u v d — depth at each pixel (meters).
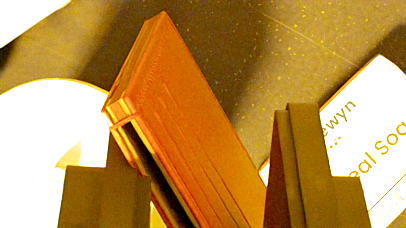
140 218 0.159
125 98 0.166
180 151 0.179
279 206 0.176
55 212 0.451
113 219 0.156
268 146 0.555
